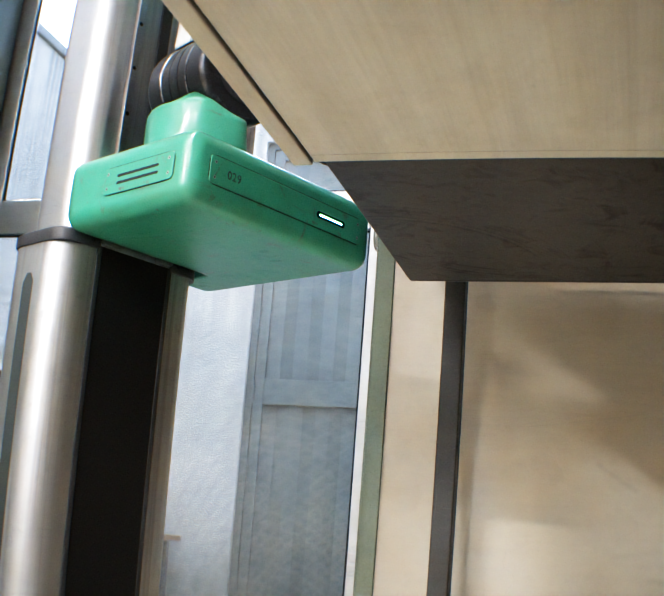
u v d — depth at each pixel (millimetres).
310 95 734
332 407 1785
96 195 1132
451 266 1216
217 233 1139
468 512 1550
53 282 1164
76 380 1158
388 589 1552
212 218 1088
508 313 1606
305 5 611
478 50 648
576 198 964
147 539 1212
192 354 1873
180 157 1052
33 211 2021
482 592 1516
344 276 1835
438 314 1634
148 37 1289
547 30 615
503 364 1590
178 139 1062
